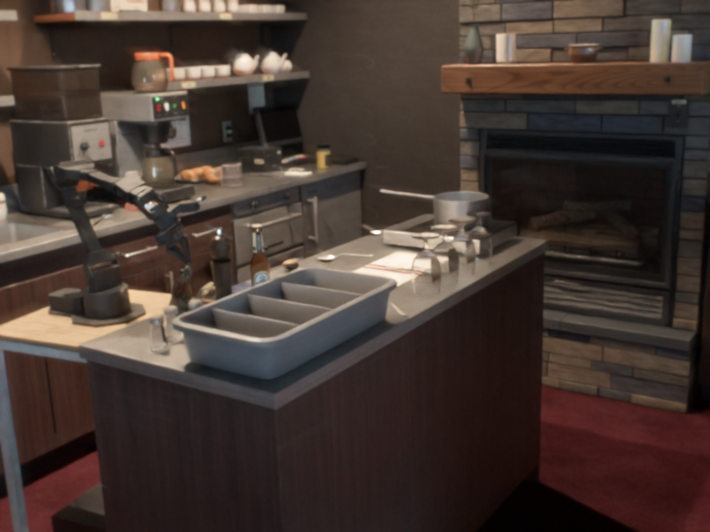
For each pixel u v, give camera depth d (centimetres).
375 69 469.4
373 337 201.3
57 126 340.5
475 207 276.9
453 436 245.8
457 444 248.7
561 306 391.4
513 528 283.0
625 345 370.3
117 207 362.0
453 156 454.9
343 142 491.9
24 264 309.7
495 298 260.1
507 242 288.2
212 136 471.6
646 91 332.9
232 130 484.7
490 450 269.9
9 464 244.3
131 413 199.7
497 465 276.2
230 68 471.0
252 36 490.1
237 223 401.1
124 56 414.5
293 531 183.4
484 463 267.0
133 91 391.2
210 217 385.9
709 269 354.2
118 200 392.4
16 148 358.4
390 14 456.7
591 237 389.7
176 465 194.8
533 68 355.9
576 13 358.5
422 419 228.3
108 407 204.0
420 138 463.5
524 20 372.9
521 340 281.7
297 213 430.6
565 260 384.3
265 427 176.1
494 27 380.6
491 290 256.9
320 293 210.0
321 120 497.0
